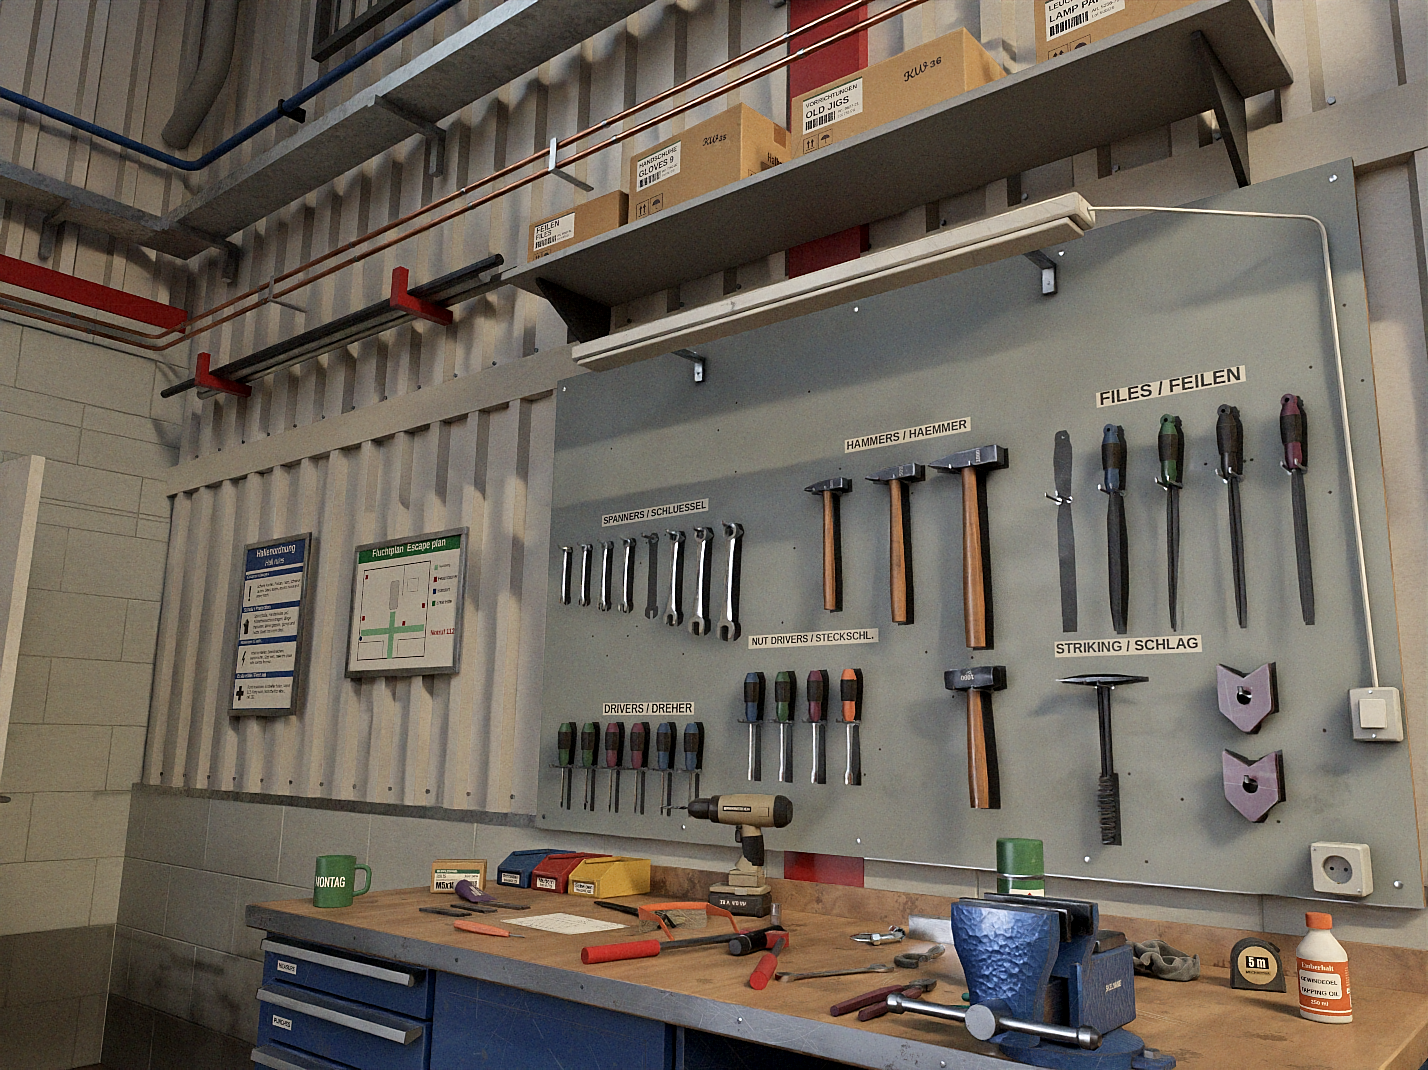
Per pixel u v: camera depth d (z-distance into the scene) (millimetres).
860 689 2314
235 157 4806
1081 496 2074
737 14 2938
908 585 2280
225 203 4239
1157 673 1936
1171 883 1867
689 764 2531
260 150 4586
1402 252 1846
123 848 4360
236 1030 3652
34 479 3397
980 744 2074
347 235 4083
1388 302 1848
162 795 4235
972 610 2129
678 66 3038
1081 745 2001
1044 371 2162
